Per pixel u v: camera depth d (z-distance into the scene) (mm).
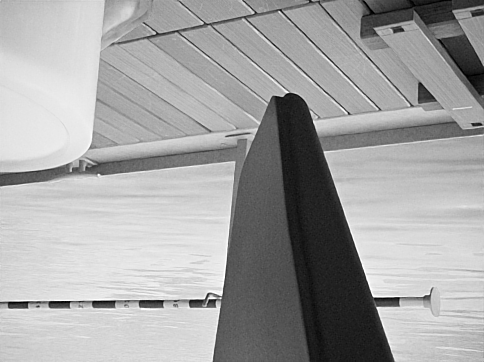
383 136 2670
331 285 62
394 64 2229
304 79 2368
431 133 2588
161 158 3111
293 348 62
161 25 2135
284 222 67
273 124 74
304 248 65
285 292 65
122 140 2989
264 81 2403
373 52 2173
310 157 70
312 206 67
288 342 63
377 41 1983
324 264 64
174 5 2031
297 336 61
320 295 62
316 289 62
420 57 1980
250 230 76
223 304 82
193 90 2510
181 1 2009
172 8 2046
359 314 62
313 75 2339
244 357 73
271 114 75
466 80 2123
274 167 72
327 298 62
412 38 1895
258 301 71
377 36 1960
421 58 1984
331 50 2184
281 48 2199
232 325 78
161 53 2289
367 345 60
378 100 2462
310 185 68
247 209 79
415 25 1837
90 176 3166
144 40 2223
